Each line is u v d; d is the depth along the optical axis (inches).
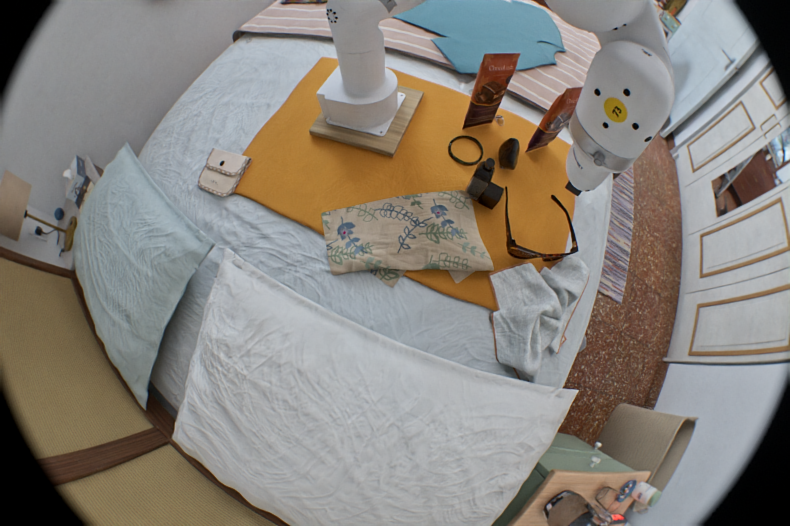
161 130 21.74
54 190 17.02
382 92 16.56
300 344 11.54
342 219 17.89
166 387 14.80
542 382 15.16
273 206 18.27
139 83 28.19
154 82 31.77
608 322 34.68
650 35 3.30
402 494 8.51
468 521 8.29
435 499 8.65
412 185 18.57
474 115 17.88
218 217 18.40
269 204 18.32
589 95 5.55
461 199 18.16
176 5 23.51
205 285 17.07
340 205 18.22
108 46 15.54
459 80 21.69
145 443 9.00
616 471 11.87
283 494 8.17
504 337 15.63
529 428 10.39
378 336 13.45
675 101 37.36
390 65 22.25
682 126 38.27
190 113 21.97
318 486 8.34
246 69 23.17
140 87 29.01
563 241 17.41
